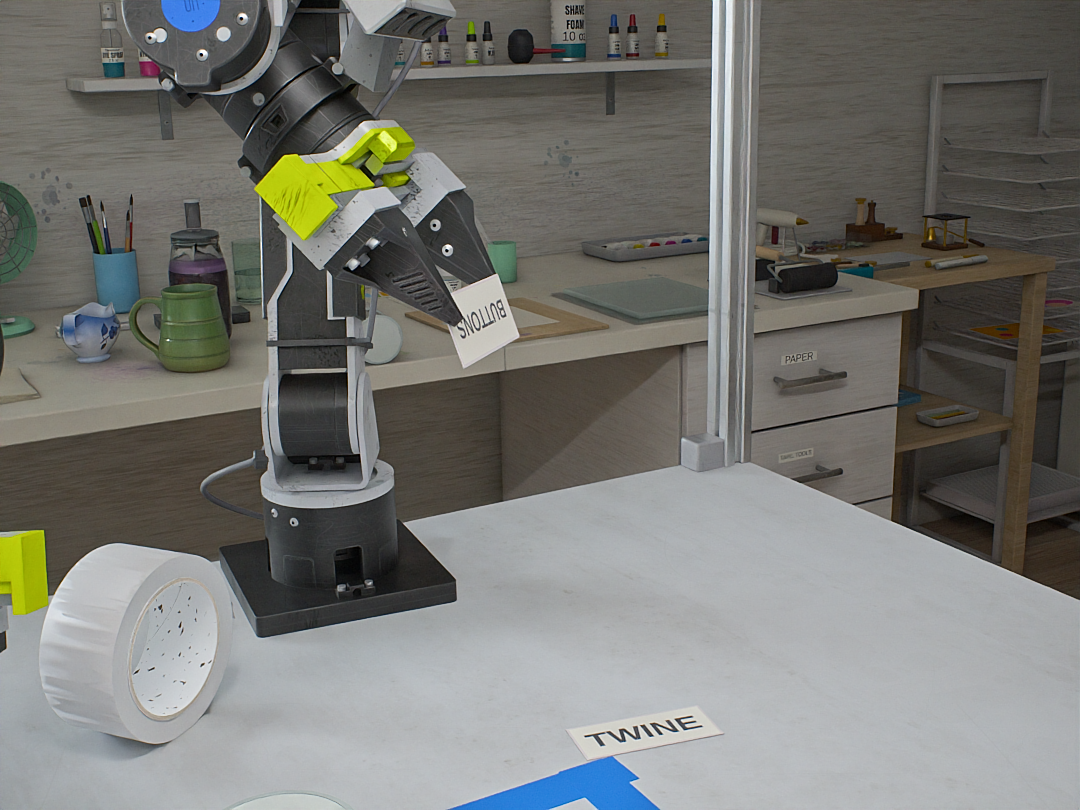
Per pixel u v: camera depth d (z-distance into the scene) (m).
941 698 0.808
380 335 1.882
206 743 0.774
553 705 0.809
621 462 2.387
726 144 1.159
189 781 0.735
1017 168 3.209
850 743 0.760
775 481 1.193
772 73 2.948
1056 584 3.099
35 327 2.178
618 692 0.823
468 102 2.623
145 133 2.349
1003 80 3.218
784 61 2.955
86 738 0.782
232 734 0.784
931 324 3.348
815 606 0.938
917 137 3.187
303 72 0.671
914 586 0.968
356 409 0.916
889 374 2.381
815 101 3.020
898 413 3.033
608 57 2.633
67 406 1.712
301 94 0.662
